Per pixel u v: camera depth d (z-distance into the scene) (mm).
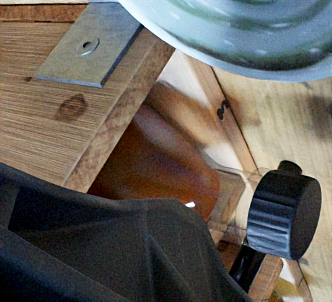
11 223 83
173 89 230
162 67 197
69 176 168
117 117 182
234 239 351
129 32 195
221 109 235
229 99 239
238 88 228
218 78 229
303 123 226
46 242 90
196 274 120
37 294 58
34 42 224
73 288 59
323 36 156
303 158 250
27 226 86
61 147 177
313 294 413
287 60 167
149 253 111
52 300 59
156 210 130
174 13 179
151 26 179
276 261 337
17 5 256
